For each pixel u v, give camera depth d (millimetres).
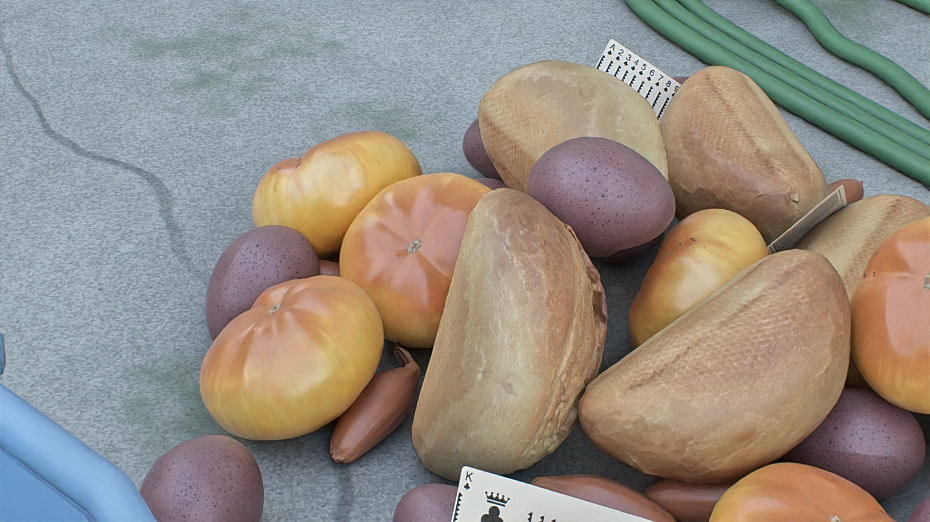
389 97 1290
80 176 1179
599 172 931
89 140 1217
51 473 547
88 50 1320
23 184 1167
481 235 903
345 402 939
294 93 1287
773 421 888
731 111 1125
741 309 911
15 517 566
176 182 1180
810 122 1293
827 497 863
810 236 1051
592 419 903
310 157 1056
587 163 934
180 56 1321
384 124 1259
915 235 928
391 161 1059
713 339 901
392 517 930
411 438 983
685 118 1127
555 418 909
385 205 1021
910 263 921
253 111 1262
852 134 1265
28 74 1285
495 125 1074
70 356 1023
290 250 1017
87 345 1033
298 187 1049
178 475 861
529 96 1049
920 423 1021
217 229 1138
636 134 1003
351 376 933
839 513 858
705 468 896
